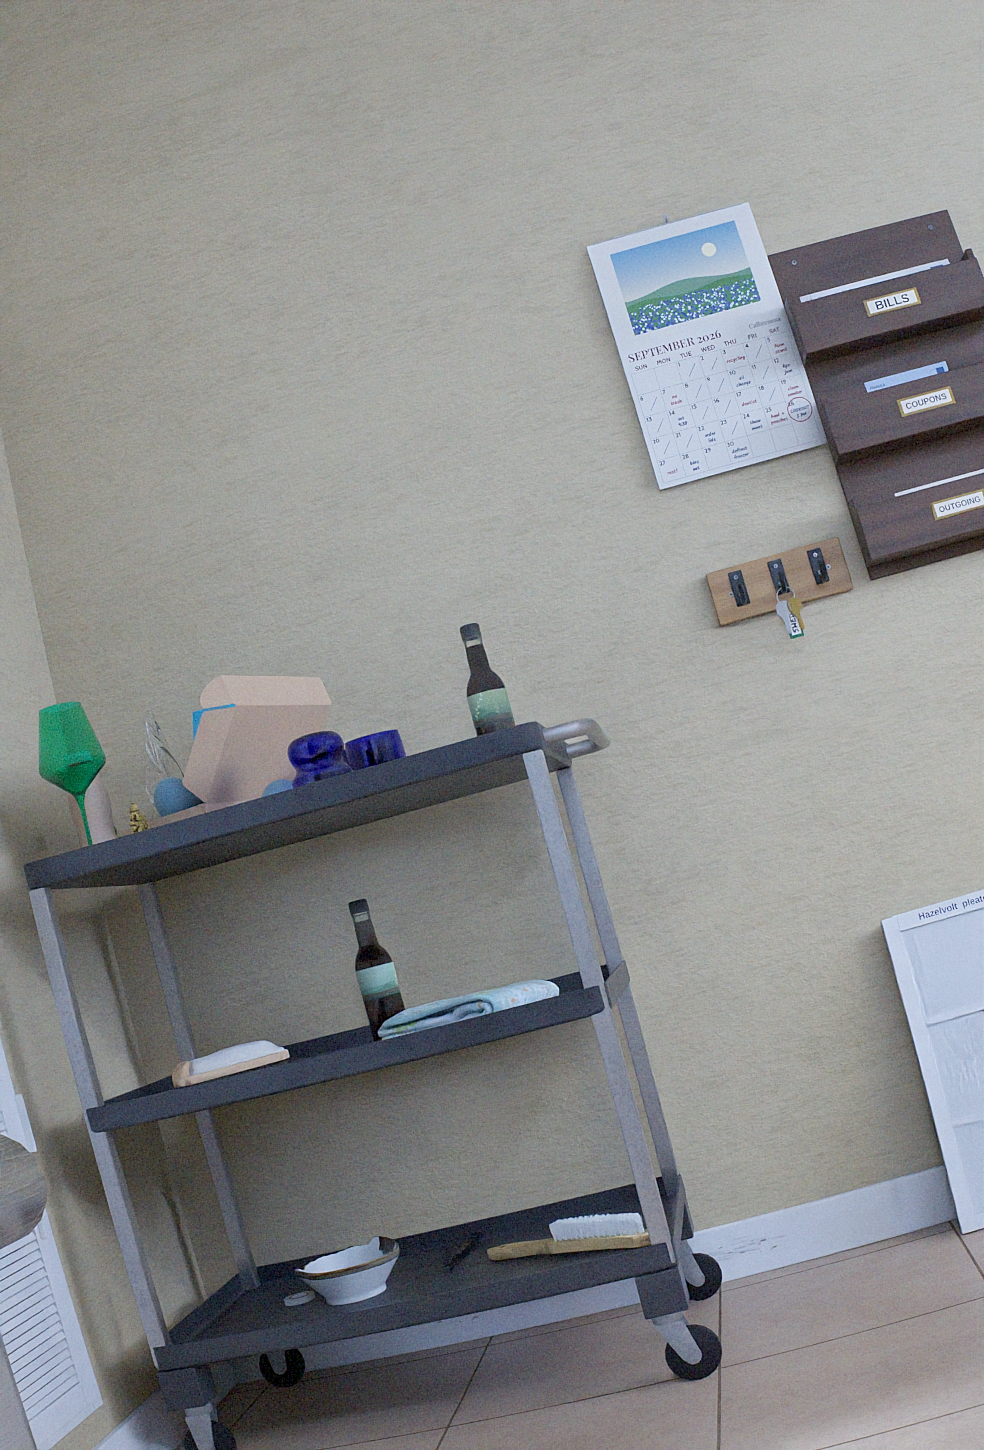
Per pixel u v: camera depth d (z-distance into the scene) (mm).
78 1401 1930
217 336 2631
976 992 2305
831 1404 1693
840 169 2494
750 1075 2403
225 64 2675
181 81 2686
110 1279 2173
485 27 2607
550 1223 2377
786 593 2436
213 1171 2443
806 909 2411
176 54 2692
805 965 2405
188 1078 2212
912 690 2413
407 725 2528
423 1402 2137
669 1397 1887
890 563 2422
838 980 2395
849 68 2505
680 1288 1915
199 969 2548
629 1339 2199
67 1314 1987
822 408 2404
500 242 2570
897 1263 2187
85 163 2700
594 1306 2395
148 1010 2555
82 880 2149
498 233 2572
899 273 2451
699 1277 2294
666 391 2495
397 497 2560
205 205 2656
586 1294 2399
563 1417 1918
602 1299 2394
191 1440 2013
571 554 2510
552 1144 2440
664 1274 1920
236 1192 2509
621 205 2544
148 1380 2180
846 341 2393
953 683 2404
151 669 2600
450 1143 2464
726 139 2527
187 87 2683
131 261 2668
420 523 2551
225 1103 2020
